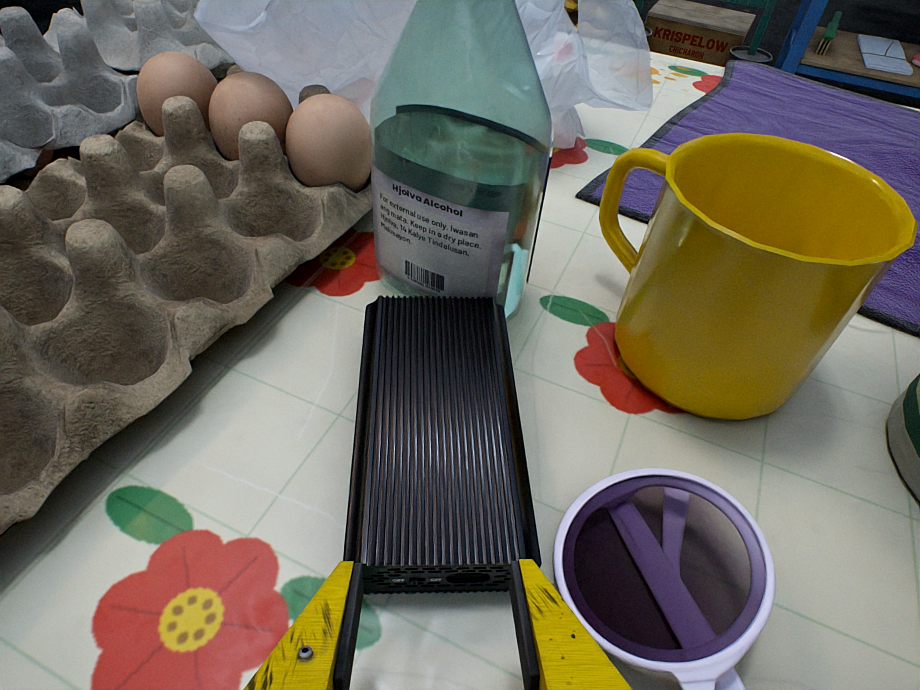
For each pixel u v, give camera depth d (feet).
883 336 0.926
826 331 0.667
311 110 0.911
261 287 0.821
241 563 0.624
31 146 1.125
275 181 0.951
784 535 0.680
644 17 9.086
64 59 1.176
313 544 0.642
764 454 0.757
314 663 0.376
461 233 0.775
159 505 0.664
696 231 0.643
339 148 0.920
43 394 0.652
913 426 0.728
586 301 0.945
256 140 0.911
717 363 0.711
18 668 0.545
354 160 0.944
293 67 0.990
